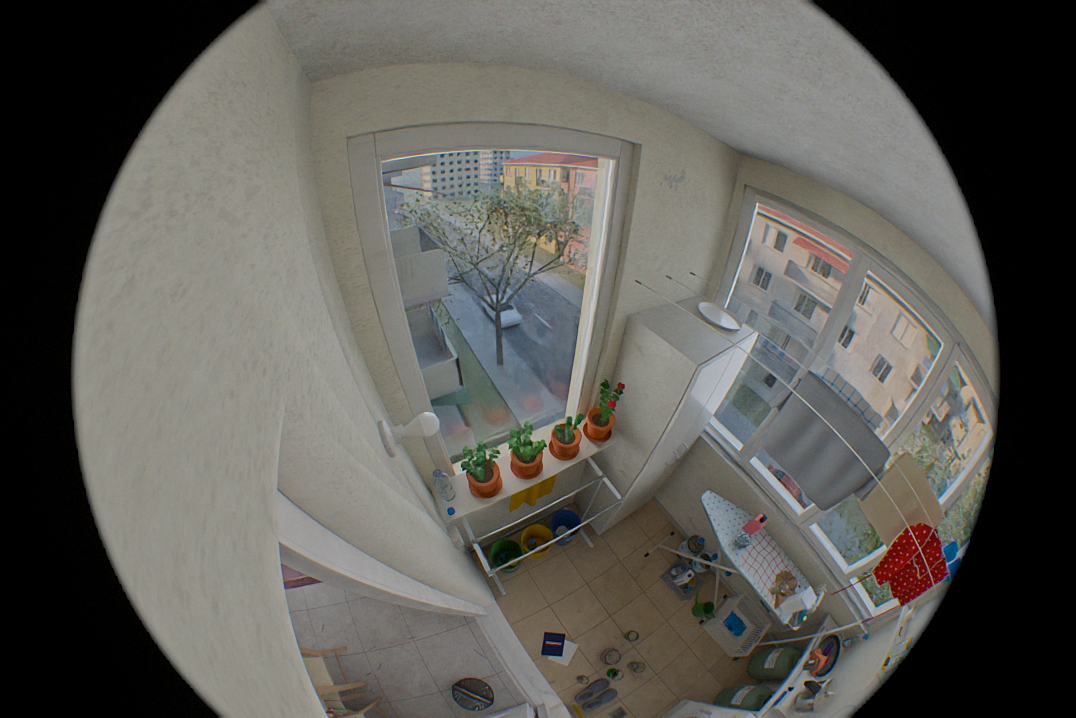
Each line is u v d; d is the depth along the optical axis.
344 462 0.279
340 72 0.219
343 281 0.521
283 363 0.189
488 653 1.336
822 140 0.240
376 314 0.613
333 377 0.344
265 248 0.167
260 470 0.111
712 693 0.876
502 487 1.150
